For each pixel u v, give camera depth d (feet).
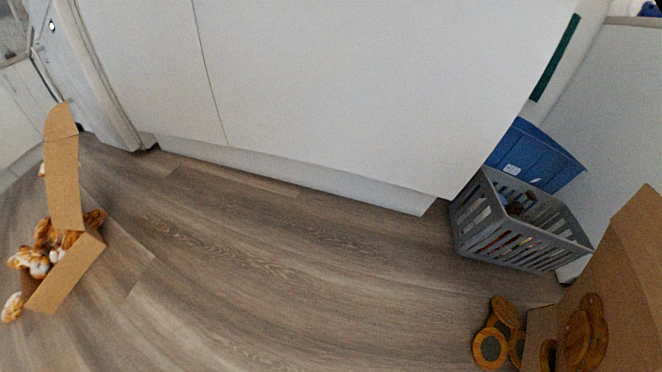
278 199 1.655
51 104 1.801
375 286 1.152
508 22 0.337
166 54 0.829
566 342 0.359
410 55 0.603
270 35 0.684
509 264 1.163
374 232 1.473
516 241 0.941
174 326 0.805
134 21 0.624
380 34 0.577
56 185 0.584
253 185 1.760
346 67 0.732
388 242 1.410
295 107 0.975
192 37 0.727
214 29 0.684
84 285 0.755
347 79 0.776
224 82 0.943
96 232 1.056
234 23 0.652
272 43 0.715
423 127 0.831
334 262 1.270
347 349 0.860
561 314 0.539
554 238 0.733
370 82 0.755
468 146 0.801
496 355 0.685
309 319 0.980
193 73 0.925
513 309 0.874
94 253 0.926
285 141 1.191
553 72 1.043
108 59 0.886
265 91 0.938
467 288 1.113
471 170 0.894
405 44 0.576
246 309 0.980
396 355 0.825
